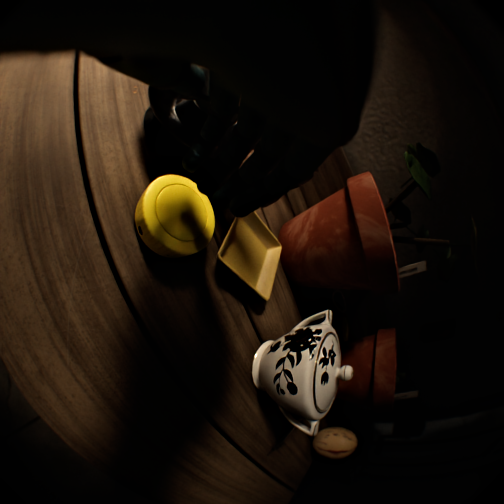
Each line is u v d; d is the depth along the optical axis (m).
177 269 0.161
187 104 0.147
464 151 0.210
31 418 0.255
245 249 0.227
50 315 0.076
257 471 0.151
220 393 0.159
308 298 0.346
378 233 0.176
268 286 0.226
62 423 0.054
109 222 0.122
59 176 0.092
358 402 0.245
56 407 0.057
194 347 0.154
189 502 0.080
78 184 0.105
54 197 0.089
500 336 0.205
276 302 0.263
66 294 0.088
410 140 0.282
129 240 0.133
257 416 0.184
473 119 0.165
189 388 0.138
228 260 0.202
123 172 0.136
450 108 0.193
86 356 0.087
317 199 0.427
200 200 0.161
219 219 0.214
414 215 0.330
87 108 0.109
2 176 0.055
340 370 0.157
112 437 0.075
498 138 0.136
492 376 0.210
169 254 0.139
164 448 0.098
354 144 0.358
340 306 0.381
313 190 0.425
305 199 0.444
